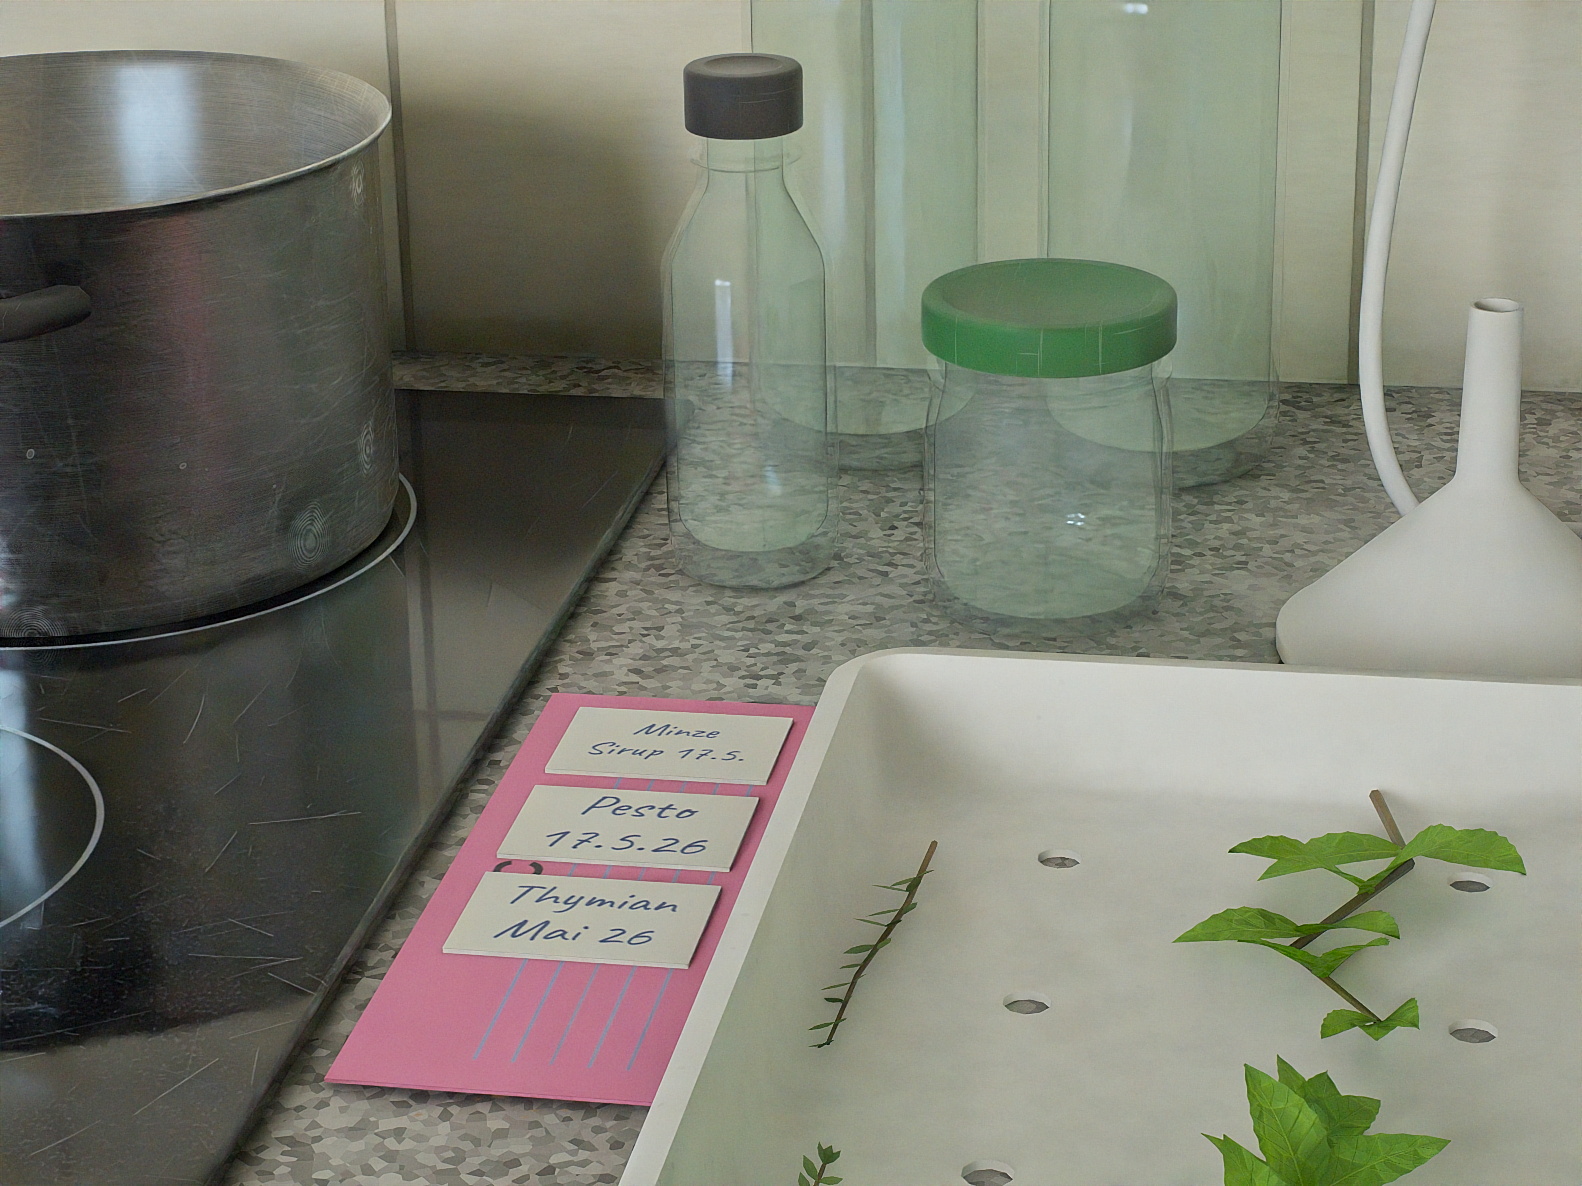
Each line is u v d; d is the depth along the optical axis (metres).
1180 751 0.777
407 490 0.963
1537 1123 0.639
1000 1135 0.639
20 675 0.844
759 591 0.903
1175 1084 0.656
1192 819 0.764
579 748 0.803
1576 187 1.021
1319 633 0.842
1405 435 1.009
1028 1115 0.646
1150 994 0.689
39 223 0.821
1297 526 0.940
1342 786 0.772
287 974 0.696
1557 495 0.959
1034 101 1.040
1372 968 0.697
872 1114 0.648
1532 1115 0.642
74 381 0.840
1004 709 0.783
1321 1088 0.636
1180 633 0.870
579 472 0.975
